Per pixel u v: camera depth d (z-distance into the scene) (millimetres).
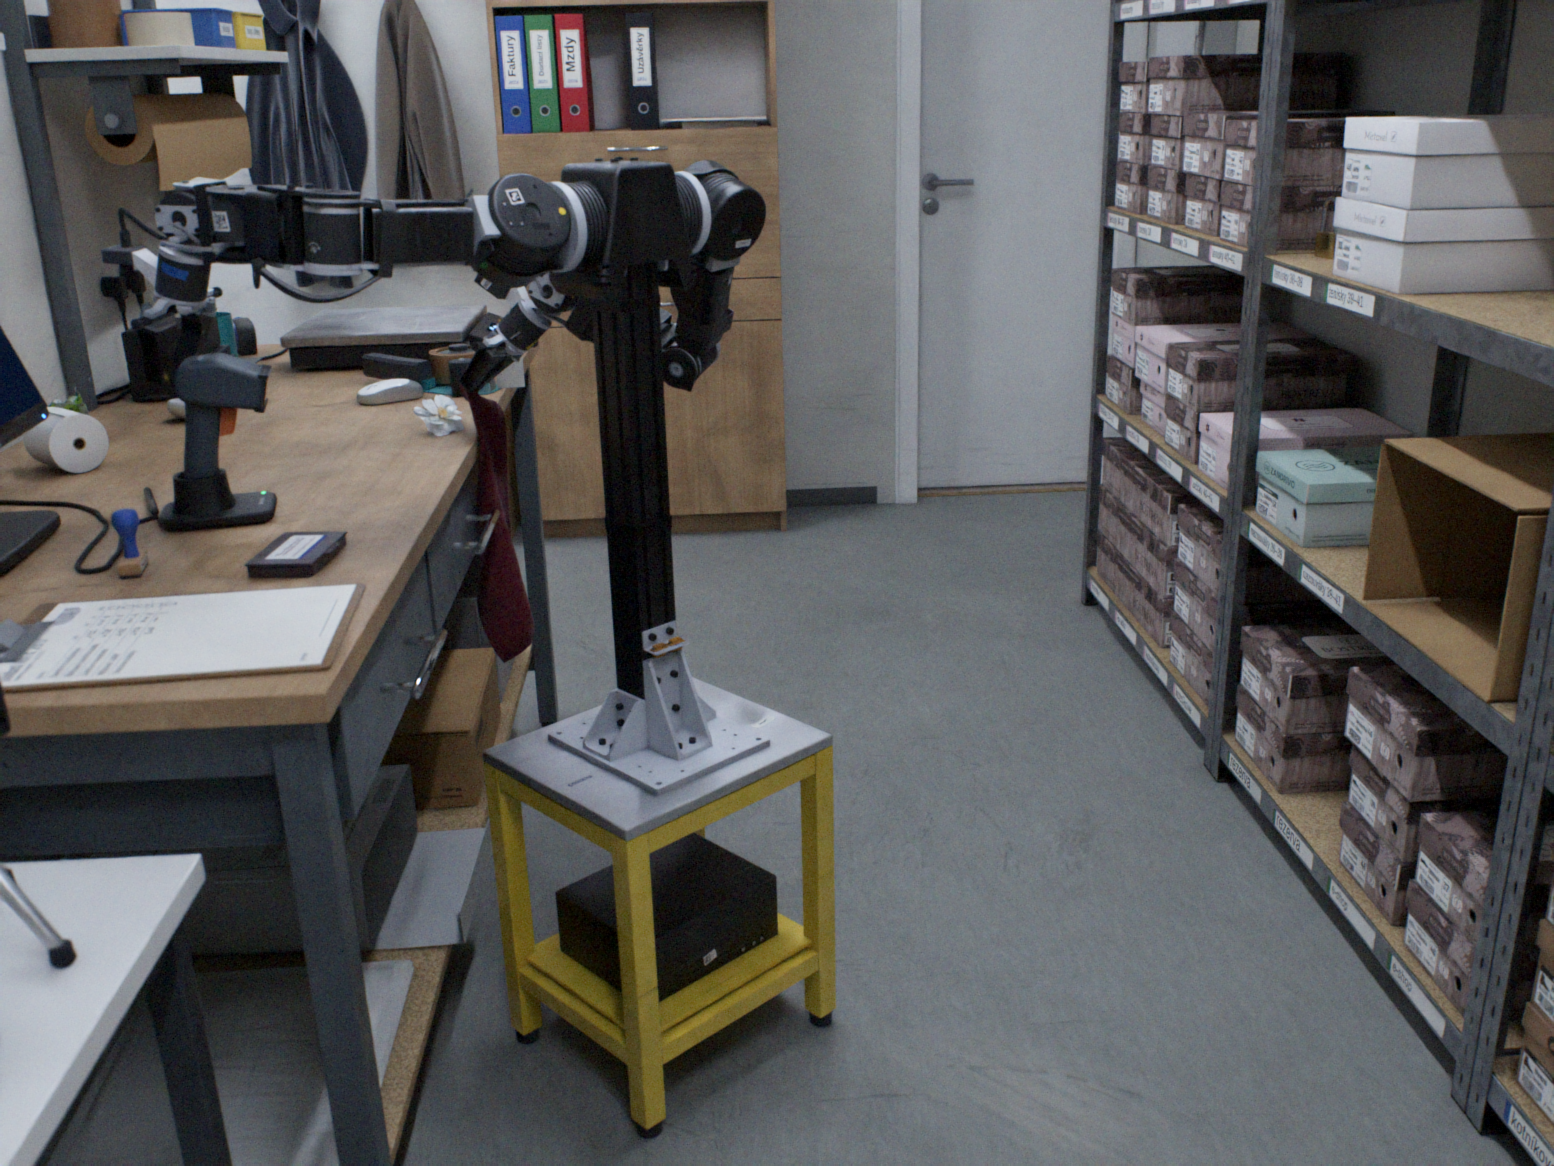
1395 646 2038
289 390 2399
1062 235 4551
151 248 2647
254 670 1234
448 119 4076
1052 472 4816
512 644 2124
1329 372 2864
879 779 2841
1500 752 2029
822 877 2014
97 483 1855
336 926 1291
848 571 4037
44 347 2197
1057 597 3799
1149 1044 2048
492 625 2120
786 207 4333
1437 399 2593
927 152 4438
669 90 4189
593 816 1767
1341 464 2464
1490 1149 1829
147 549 1580
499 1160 1855
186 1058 1183
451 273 4336
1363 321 2937
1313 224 2524
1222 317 3281
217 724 1196
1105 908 2384
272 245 1480
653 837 1759
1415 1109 1904
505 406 2354
